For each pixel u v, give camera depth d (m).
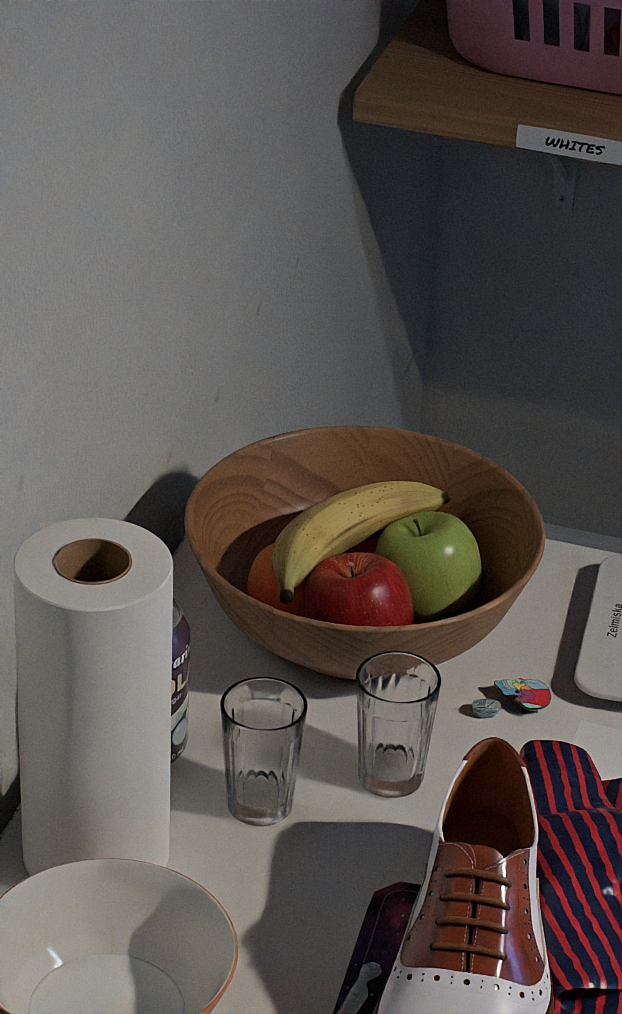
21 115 1.403
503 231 2.633
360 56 2.167
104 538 1.441
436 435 2.798
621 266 2.615
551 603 1.793
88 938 1.452
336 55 2.083
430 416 2.786
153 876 1.444
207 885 1.531
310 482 1.805
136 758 1.456
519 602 1.792
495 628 1.765
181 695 1.587
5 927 1.415
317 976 1.470
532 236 2.626
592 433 2.736
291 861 1.553
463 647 1.660
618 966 1.461
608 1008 1.448
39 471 1.559
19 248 1.444
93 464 1.664
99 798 1.463
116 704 1.425
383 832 1.579
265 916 1.510
